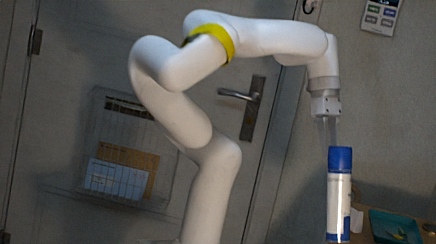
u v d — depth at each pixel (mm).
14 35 3513
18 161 3652
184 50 2029
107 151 3586
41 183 3663
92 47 3503
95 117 3569
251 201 3627
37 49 3529
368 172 3494
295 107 3452
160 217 3635
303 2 3327
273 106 3473
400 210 3515
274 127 3480
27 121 3607
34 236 3719
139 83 2129
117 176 3565
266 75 3450
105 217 3666
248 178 3556
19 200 3692
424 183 3478
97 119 3570
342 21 3368
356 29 3369
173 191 3605
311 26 2217
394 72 3390
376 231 2767
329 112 2292
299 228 3581
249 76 3458
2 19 3518
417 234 2782
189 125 2170
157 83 2134
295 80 3427
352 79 3415
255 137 3513
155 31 3459
